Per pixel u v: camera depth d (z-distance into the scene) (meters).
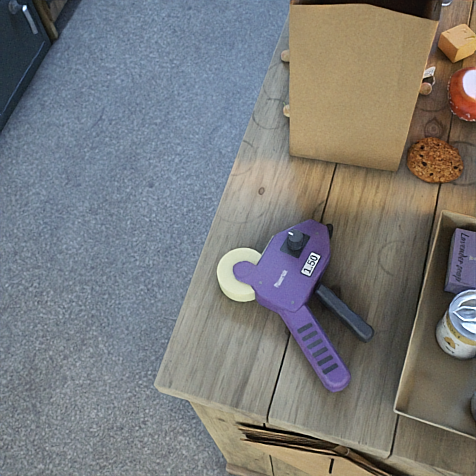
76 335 1.842
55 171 2.136
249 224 0.918
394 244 0.882
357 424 0.770
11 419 1.739
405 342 0.814
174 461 1.648
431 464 0.741
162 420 1.702
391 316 0.832
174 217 2.007
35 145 2.198
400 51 0.731
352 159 0.938
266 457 1.254
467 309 0.747
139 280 1.911
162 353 1.793
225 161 2.095
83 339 1.834
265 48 2.324
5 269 1.970
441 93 1.003
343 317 0.811
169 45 2.374
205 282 0.879
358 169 0.947
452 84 0.950
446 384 0.781
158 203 2.038
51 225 2.033
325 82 0.812
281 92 1.032
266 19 2.395
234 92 2.235
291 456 0.963
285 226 0.911
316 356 0.783
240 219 0.923
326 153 0.942
